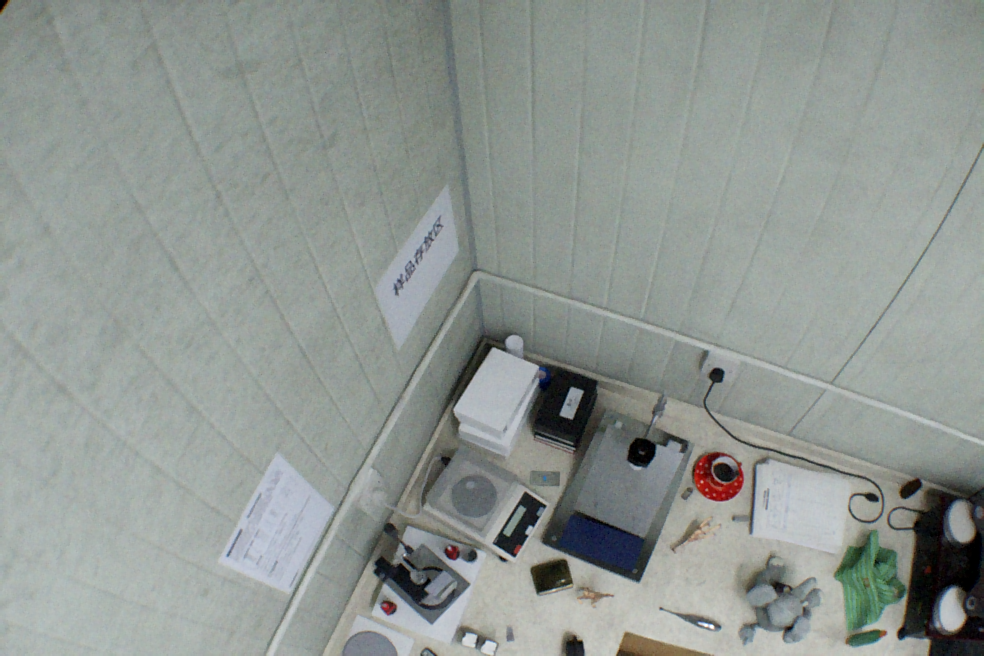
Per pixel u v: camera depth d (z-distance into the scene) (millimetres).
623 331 1441
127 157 413
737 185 939
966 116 579
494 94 989
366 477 1162
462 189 1226
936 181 707
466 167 1178
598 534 1404
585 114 953
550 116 987
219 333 641
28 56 249
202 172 523
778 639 1227
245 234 631
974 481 1265
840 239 919
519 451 1579
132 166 424
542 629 1300
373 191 887
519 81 943
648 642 1549
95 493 476
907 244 841
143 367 523
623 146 980
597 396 1667
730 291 1166
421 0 781
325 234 801
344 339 956
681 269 1178
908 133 674
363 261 936
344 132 750
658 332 1355
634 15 747
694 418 1611
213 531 717
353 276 919
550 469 1546
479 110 1035
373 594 1357
